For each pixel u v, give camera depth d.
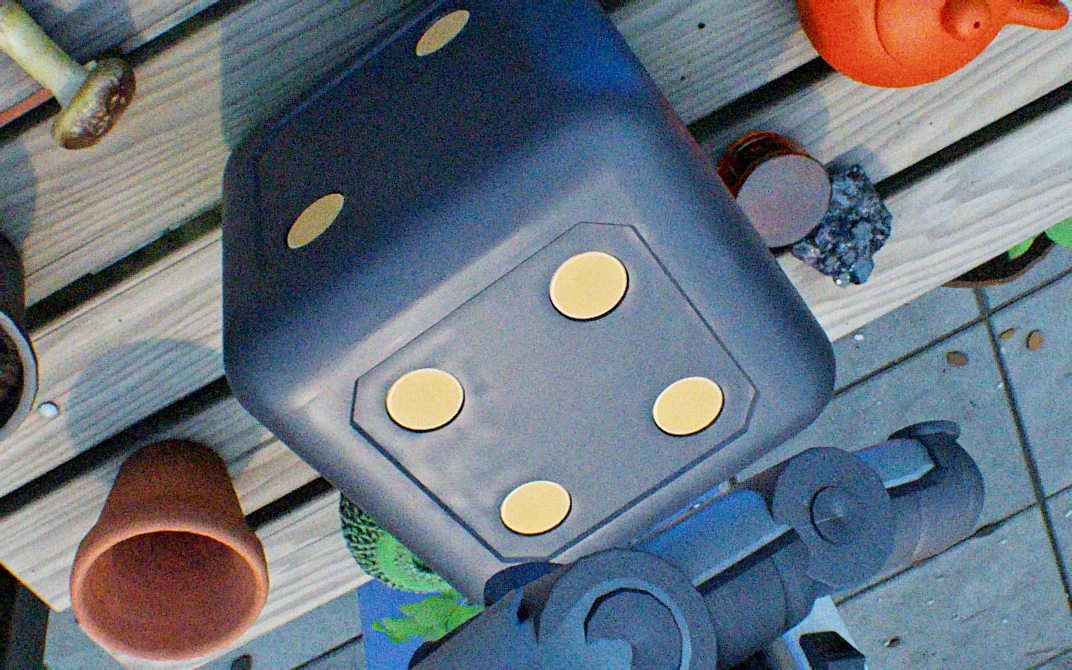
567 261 0.345
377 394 0.355
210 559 0.532
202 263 0.487
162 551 0.535
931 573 1.957
